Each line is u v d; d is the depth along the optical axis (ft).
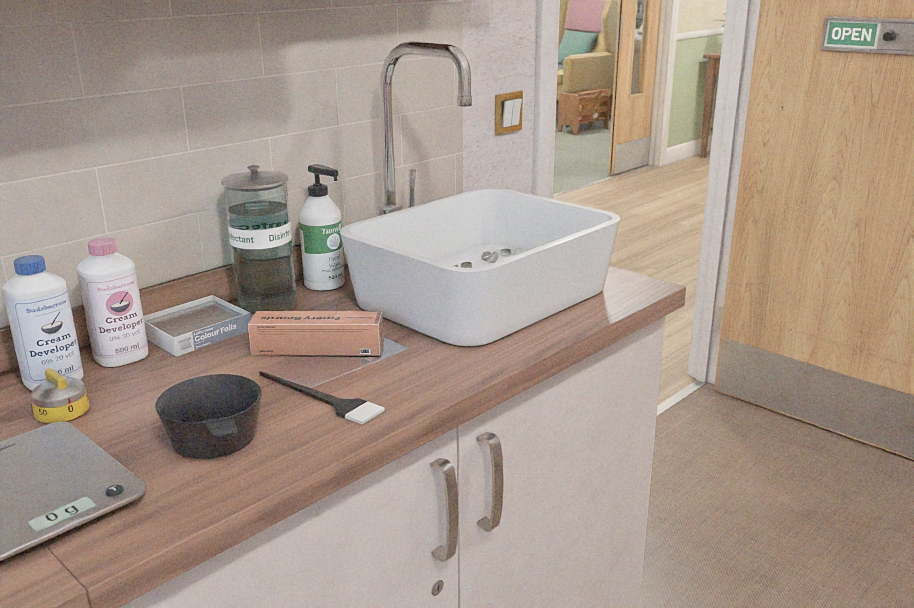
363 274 4.494
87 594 2.621
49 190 3.973
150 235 4.390
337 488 3.281
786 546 7.368
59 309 3.724
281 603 3.363
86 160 4.059
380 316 4.132
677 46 19.828
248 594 3.225
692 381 10.219
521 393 4.182
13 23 3.689
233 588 3.163
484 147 6.087
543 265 4.293
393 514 3.716
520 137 6.343
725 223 9.459
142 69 4.140
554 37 6.237
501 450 4.003
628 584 5.635
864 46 7.814
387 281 4.365
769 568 7.107
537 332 4.347
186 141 4.399
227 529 2.942
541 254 4.244
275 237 4.409
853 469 8.454
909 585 6.910
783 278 8.981
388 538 3.734
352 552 3.587
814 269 8.721
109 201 4.190
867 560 7.194
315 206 4.767
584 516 4.964
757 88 8.619
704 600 6.762
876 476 8.339
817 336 8.896
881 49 7.713
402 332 4.365
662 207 17.264
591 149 22.500
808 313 8.895
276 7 4.575
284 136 4.818
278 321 4.091
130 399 3.730
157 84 4.213
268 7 4.541
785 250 8.881
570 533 4.896
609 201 17.730
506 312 4.209
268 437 3.421
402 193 5.586
